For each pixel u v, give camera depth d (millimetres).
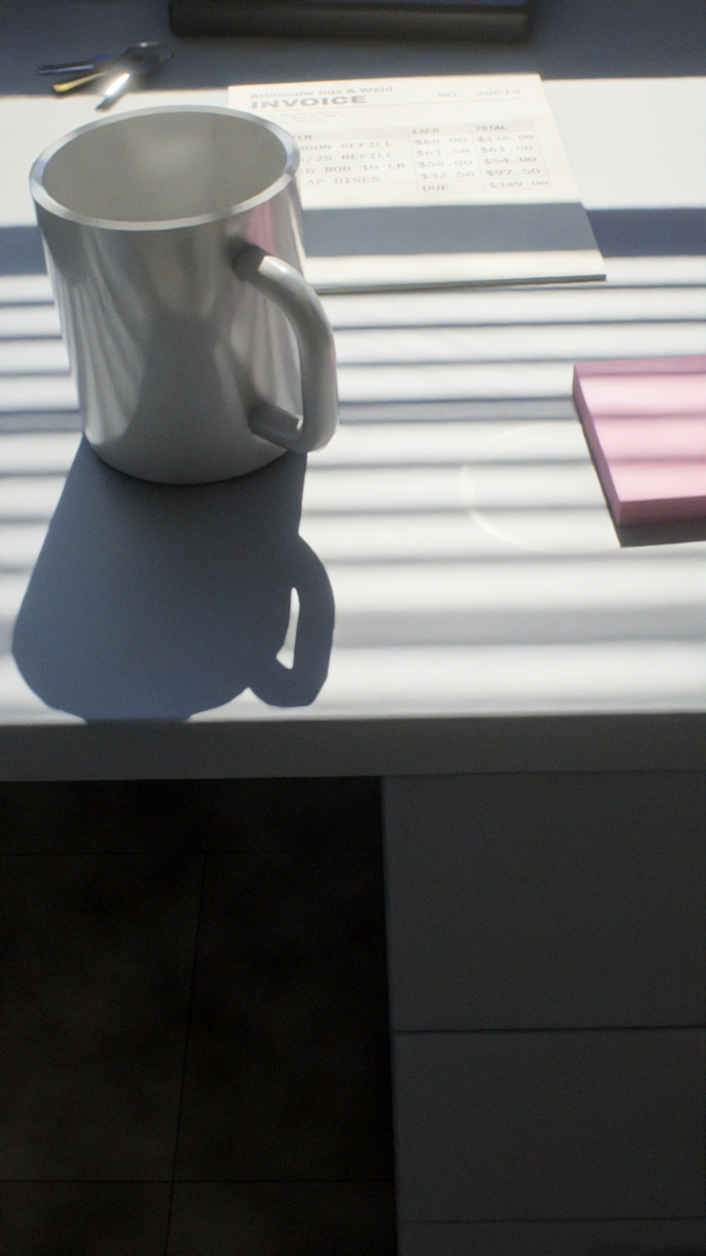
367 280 553
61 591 432
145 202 473
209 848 1282
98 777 407
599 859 464
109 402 448
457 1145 602
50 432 492
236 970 1189
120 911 1236
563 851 461
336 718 391
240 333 430
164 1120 1093
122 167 462
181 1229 1030
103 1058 1133
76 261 415
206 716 393
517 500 456
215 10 731
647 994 520
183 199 476
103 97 682
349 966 1188
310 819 1302
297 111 667
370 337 527
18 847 1290
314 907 1232
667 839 457
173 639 415
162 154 464
